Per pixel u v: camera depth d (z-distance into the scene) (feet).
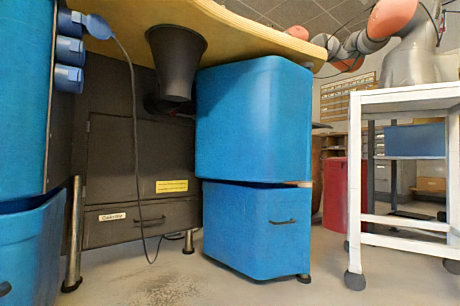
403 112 3.289
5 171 1.162
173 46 2.138
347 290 2.535
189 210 3.420
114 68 2.811
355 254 2.522
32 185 1.288
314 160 5.520
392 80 2.747
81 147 2.577
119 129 2.813
